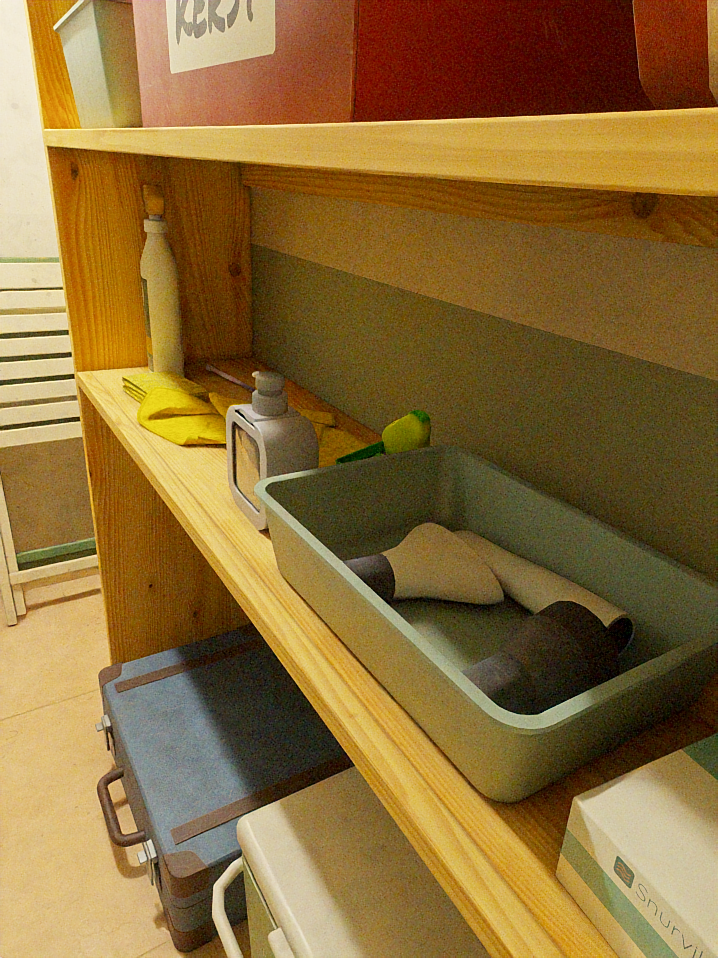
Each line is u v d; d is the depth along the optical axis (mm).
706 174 194
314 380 1149
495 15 404
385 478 696
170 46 579
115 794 1289
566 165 234
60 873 1148
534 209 649
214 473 840
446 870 387
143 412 986
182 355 1166
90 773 1329
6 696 1502
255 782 1132
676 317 568
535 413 723
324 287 1064
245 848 839
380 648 486
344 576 489
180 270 1216
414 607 598
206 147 505
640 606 553
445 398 851
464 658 540
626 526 648
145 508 1354
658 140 204
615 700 416
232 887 1042
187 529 741
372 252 934
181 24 552
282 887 784
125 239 1151
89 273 1142
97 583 1906
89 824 1230
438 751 458
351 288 997
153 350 1141
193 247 1212
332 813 874
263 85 456
